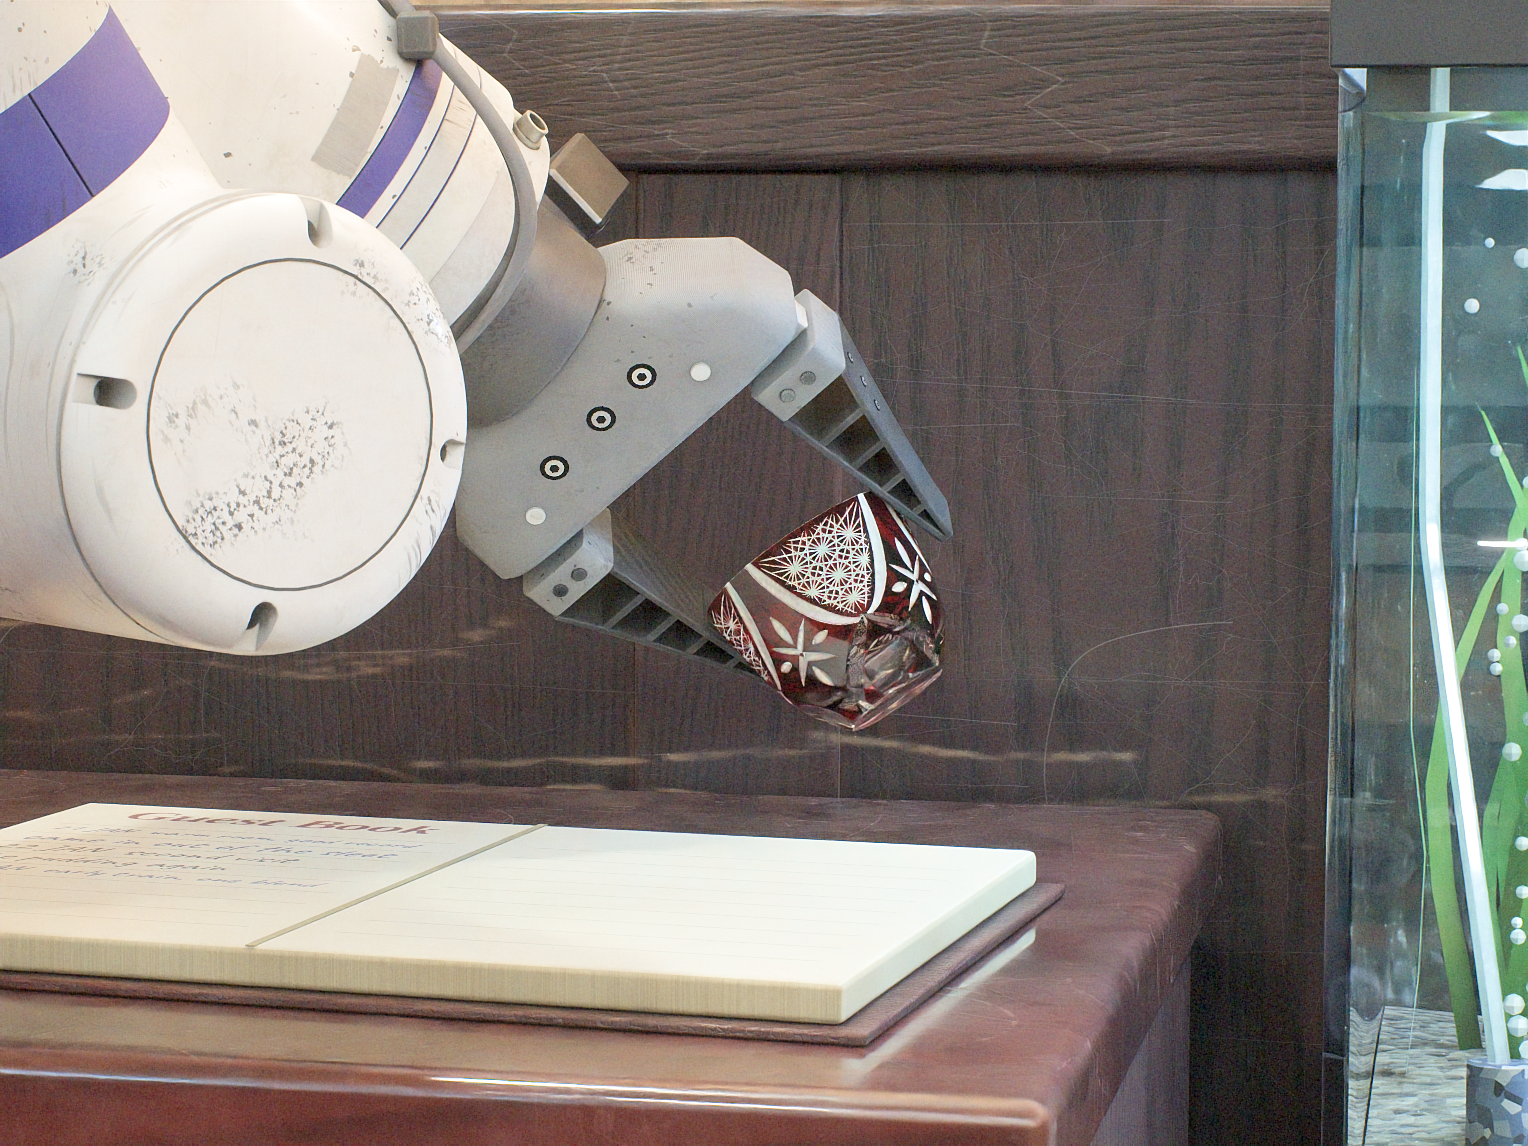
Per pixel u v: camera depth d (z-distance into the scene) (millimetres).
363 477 791
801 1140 776
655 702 1237
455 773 1257
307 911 915
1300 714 1196
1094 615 1208
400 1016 851
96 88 776
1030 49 1184
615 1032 834
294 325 778
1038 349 1204
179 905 922
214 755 1274
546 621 1246
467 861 993
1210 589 1199
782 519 1223
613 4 1215
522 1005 849
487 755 1254
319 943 871
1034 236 1202
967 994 880
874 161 1199
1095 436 1203
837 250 1213
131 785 1228
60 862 988
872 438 1054
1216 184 1188
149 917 905
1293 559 1193
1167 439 1198
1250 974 1206
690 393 1027
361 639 1260
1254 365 1190
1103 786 1211
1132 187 1194
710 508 1228
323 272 781
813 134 1201
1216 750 1203
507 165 960
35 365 766
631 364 1019
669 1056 809
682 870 979
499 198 977
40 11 766
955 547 1215
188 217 766
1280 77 1169
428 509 802
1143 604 1204
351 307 786
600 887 952
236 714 1271
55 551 775
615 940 877
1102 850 1099
